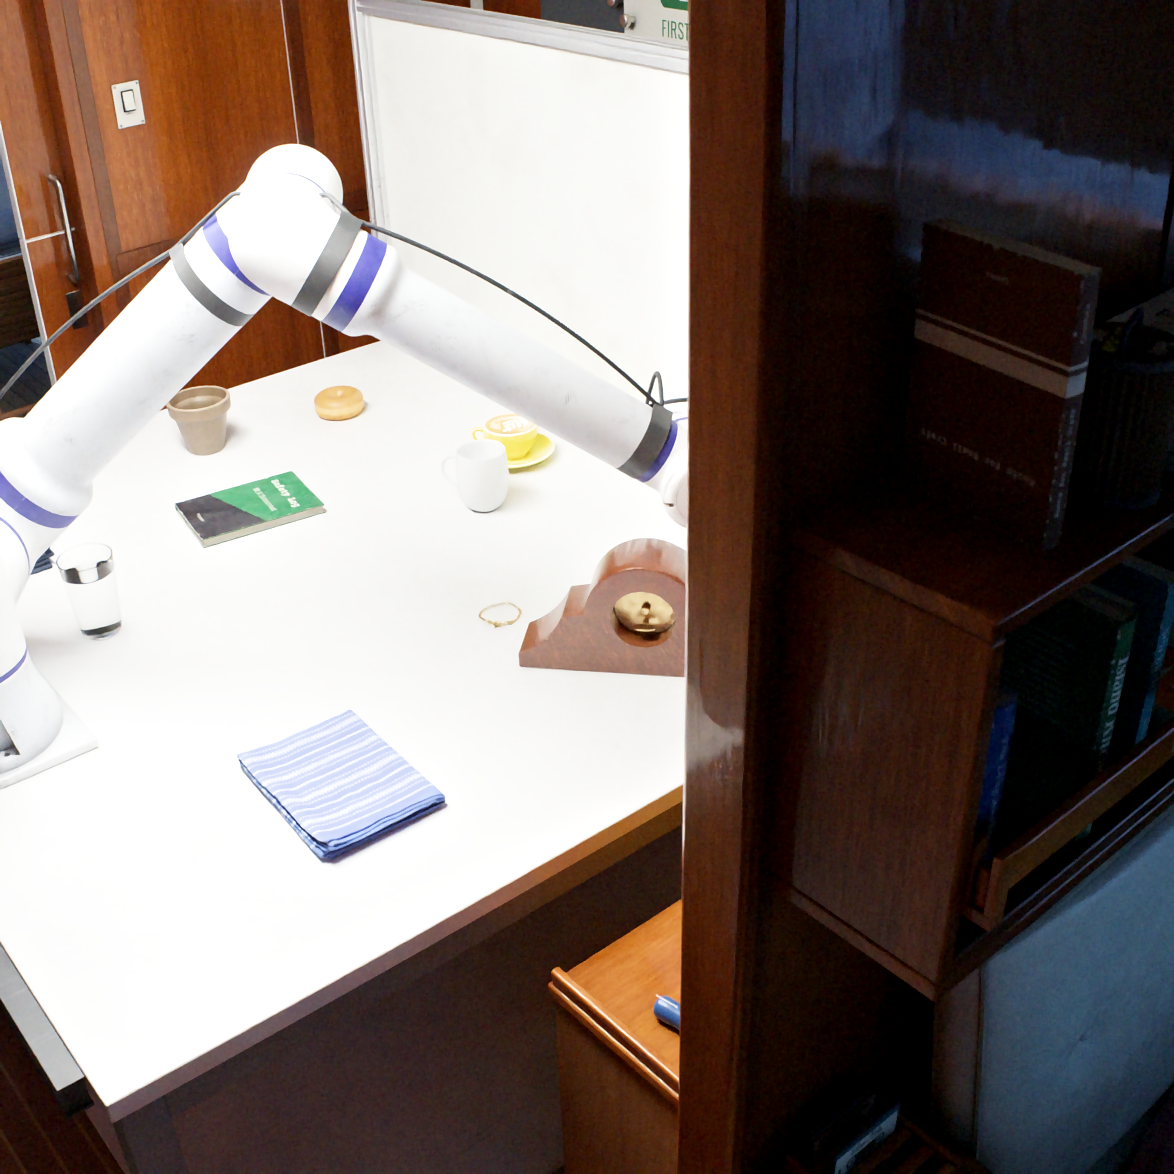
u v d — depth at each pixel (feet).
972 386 3.034
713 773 3.583
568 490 7.716
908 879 3.299
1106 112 3.380
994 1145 4.621
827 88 2.715
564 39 7.115
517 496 7.681
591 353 8.060
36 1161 7.229
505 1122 6.445
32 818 5.540
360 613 6.737
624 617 6.184
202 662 6.437
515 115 7.793
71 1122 7.443
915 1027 4.868
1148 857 4.581
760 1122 4.375
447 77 8.163
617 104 7.099
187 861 5.297
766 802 3.591
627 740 5.823
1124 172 3.541
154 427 8.671
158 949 4.911
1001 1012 4.366
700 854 3.770
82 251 9.905
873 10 2.709
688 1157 4.492
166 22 9.468
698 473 3.189
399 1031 6.932
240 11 9.774
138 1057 4.500
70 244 9.747
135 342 5.571
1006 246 2.841
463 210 8.544
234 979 4.780
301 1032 4.817
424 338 5.227
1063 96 3.235
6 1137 7.362
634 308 7.606
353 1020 7.003
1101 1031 4.788
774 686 3.401
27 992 4.764
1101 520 3.137
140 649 6.550
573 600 6.214
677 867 7.853
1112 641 3.356
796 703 3.387
